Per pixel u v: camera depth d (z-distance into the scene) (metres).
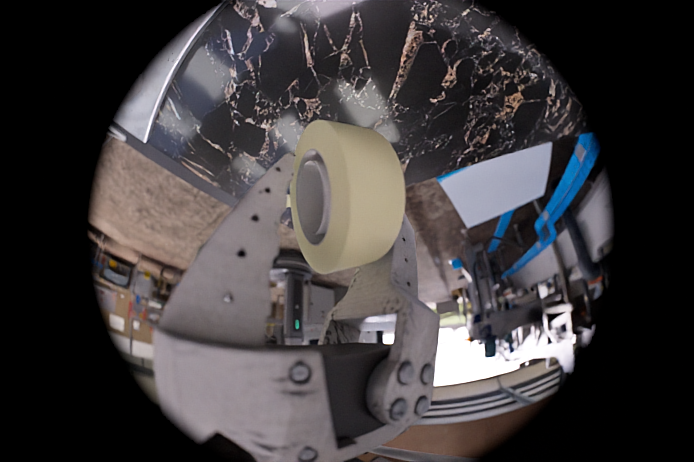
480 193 0.740
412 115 0.132
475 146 0.155
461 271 3.914
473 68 0.085
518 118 0.114
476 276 1.692
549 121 0.102
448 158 0.173
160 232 1.657
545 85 0.070
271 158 0.166
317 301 3.568
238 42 0.065
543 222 0.820
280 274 2.243
